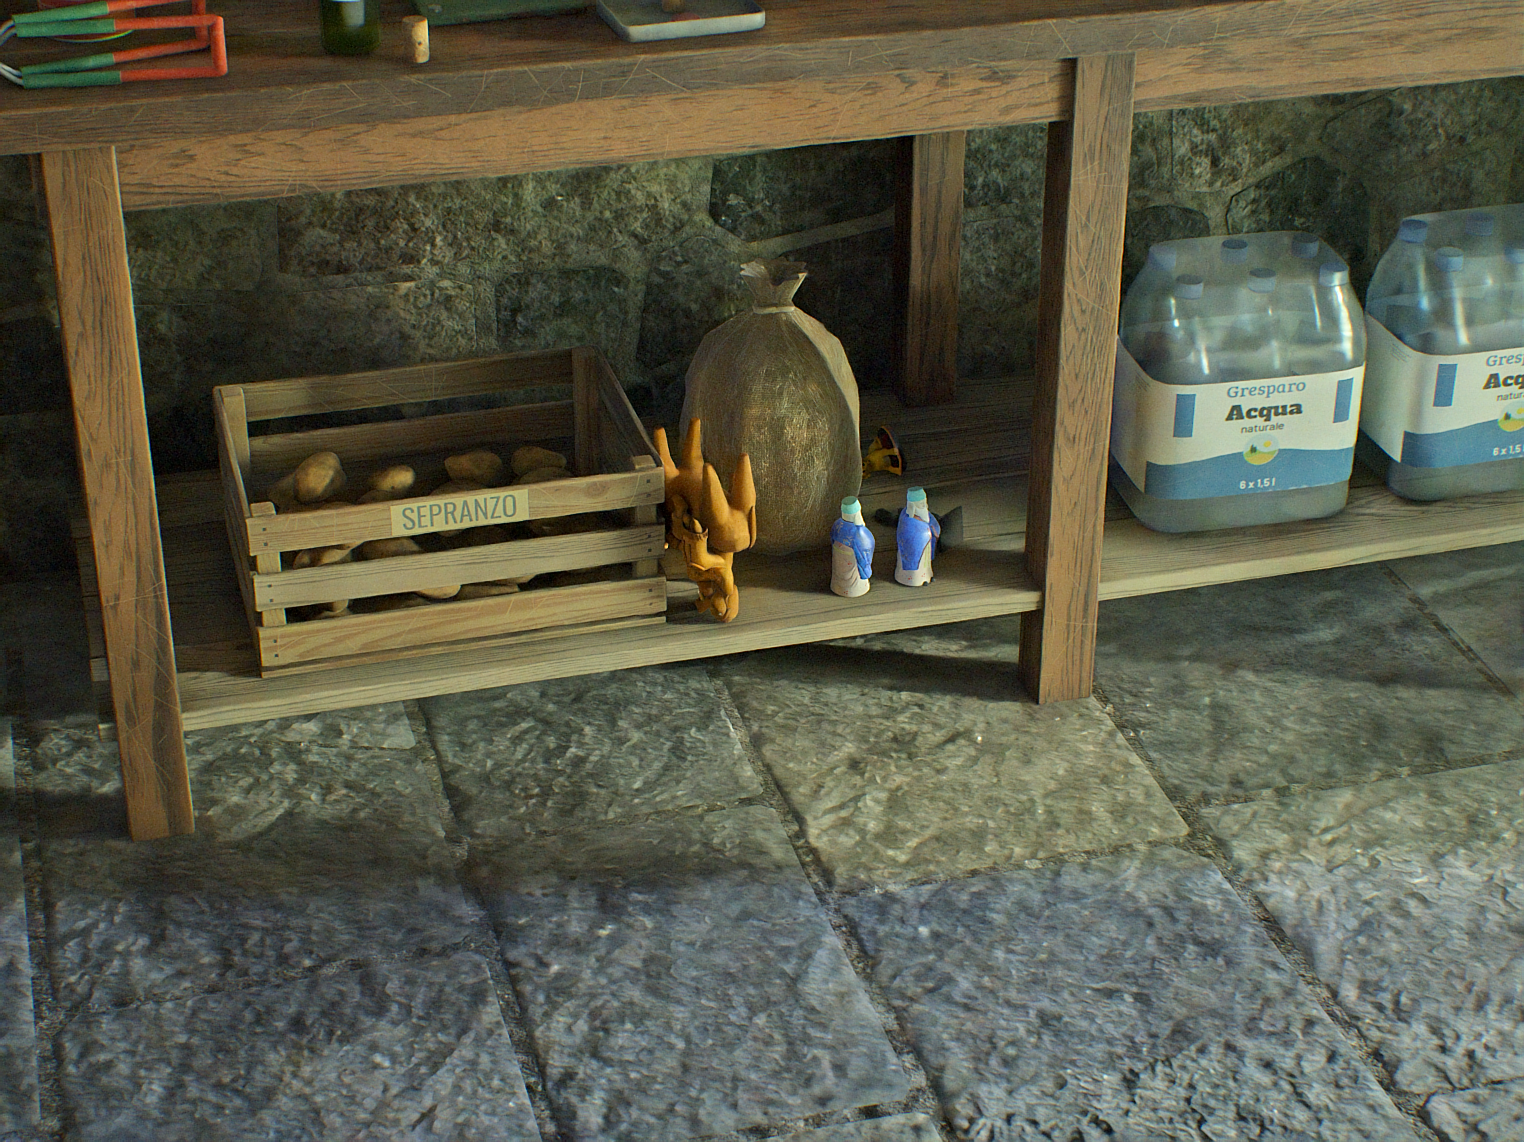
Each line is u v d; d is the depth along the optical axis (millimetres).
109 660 2888
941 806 3066
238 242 3370
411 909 2894
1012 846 2998
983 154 3592
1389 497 3389
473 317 3502
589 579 3094
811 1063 2676
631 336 3580
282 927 2866
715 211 3524
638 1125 2595
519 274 3492
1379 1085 2651
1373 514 3350
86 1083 2647
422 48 2650
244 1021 2730
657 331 3581
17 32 2554
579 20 2773
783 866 2964
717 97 2786
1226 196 3726
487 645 3066
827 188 3551
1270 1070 2668
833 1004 2756
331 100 2615
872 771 3127
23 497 3448
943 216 3485
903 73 2830
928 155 3439
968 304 3694
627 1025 2727
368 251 3421
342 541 2953
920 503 3154
